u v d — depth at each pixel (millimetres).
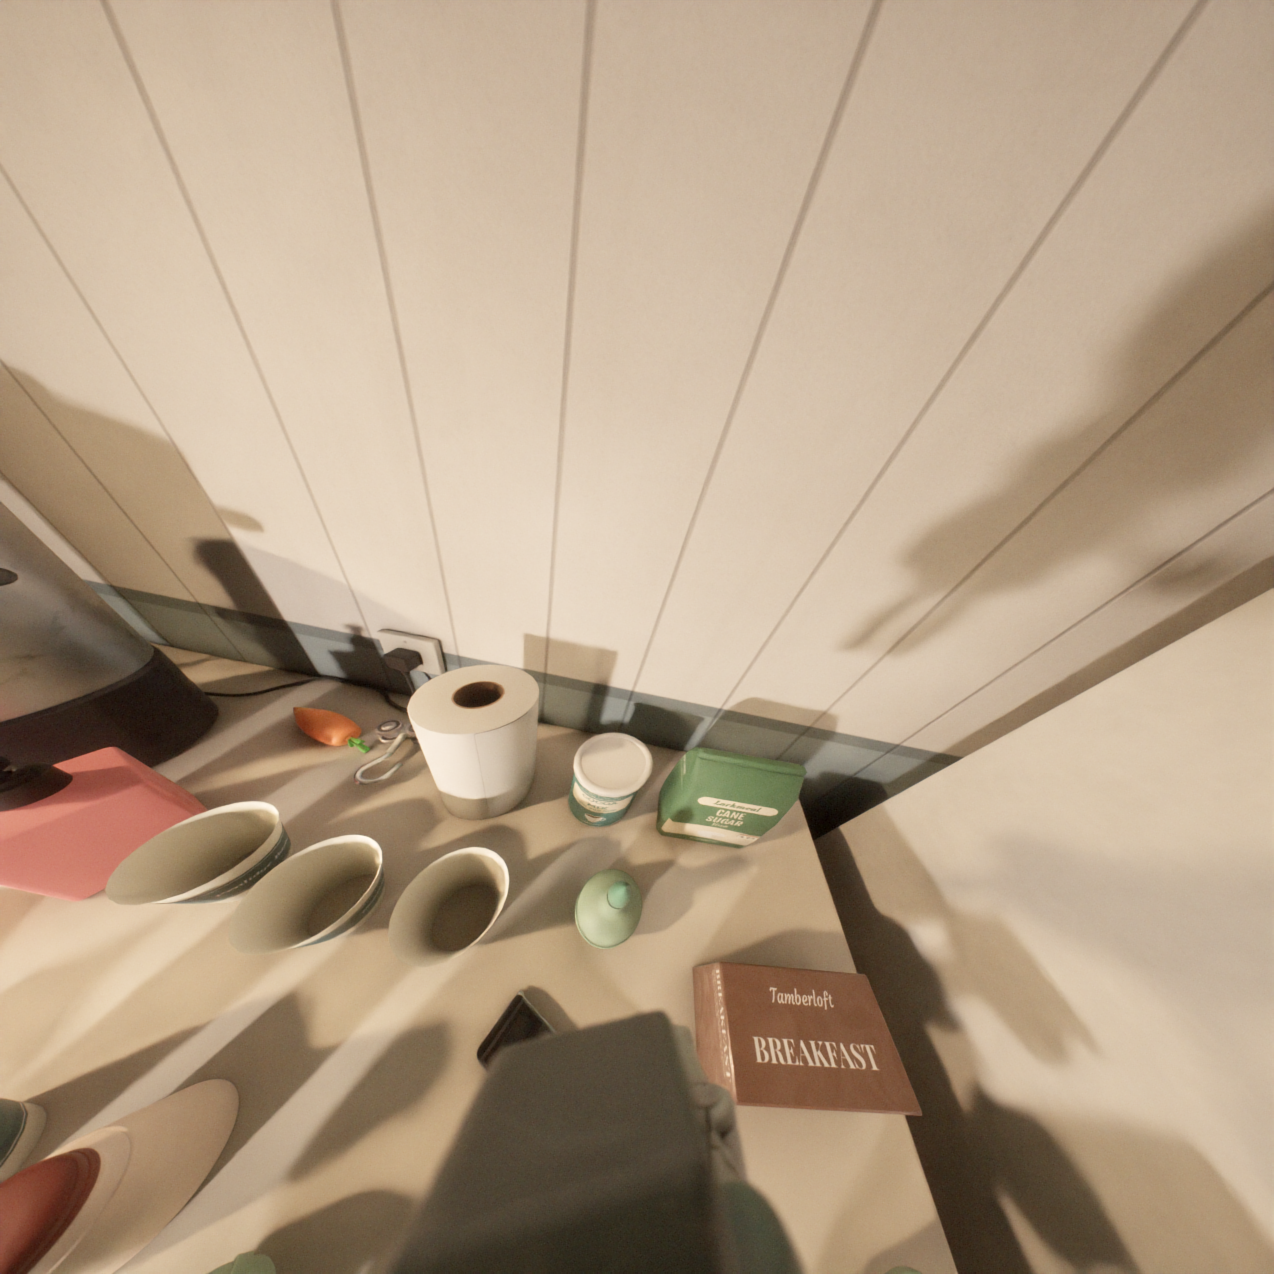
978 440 225
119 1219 138
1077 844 259
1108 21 134
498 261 201
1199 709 225
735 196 174
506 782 326
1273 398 194
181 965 232
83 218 214
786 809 312
